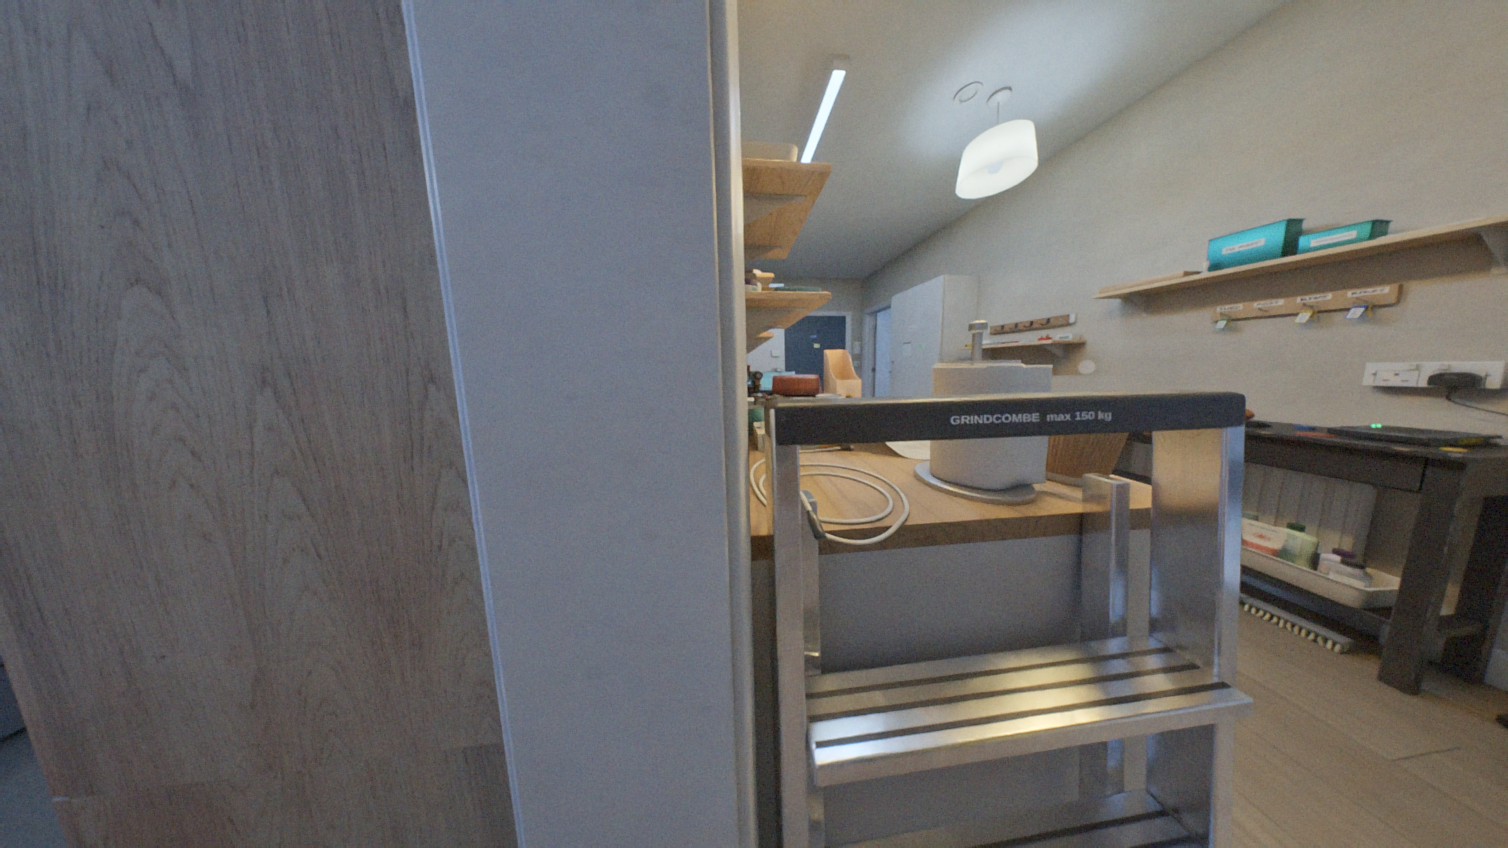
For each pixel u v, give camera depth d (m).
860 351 3.888
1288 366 0.936
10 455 0.261
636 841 0.160
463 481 0.302
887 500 0.359
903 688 0.247
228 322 0.267
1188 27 0.982
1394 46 0.775
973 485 0.371
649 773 0.156
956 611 0.325
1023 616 0.335
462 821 0.343
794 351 3.794
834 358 1.234
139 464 0.272
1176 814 0.280
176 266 0.258
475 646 0.322
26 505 0.266
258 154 0.256
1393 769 0.551
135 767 0.300
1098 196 1.394
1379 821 0.490
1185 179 1.131
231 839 0.318
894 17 0.942
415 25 0.111
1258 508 0.961
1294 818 0.494
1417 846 0.464
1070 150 1.499
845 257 3.024
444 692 0.324
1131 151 1.277
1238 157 1.013
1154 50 1.053
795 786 0.216
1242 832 0.480
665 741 0.155
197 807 0.311
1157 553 0.286
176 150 0.250
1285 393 0.942
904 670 0.262
